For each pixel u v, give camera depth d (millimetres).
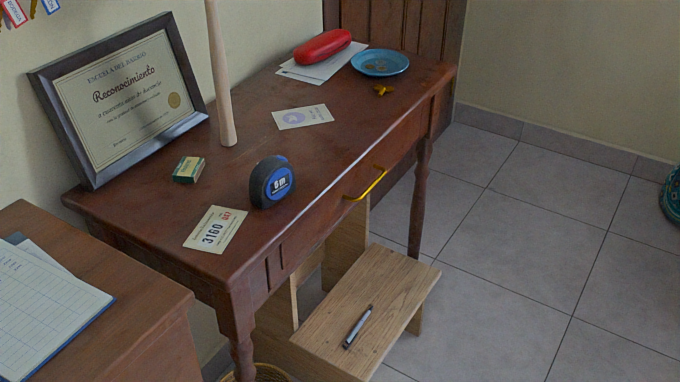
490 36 2317
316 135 1063
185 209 903
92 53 894
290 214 893
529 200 2180
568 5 2096
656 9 1952
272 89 1197
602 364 1622
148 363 728
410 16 1851
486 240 2011
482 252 1966
